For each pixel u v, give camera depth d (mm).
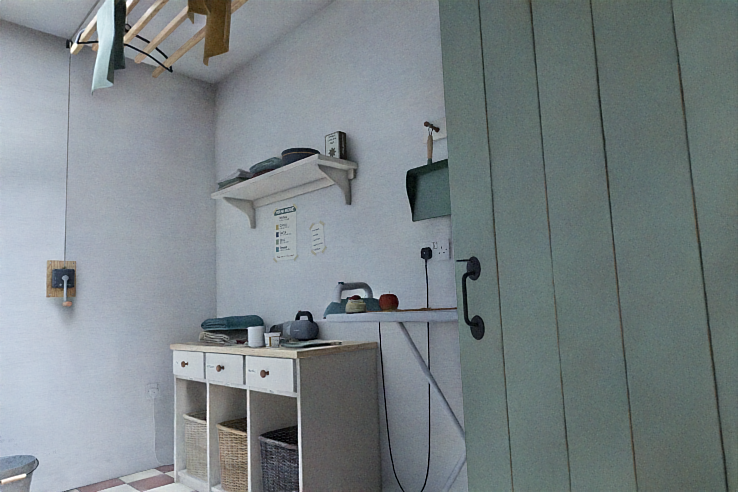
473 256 1166
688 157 813
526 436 1037
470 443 1156
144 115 3165
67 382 2711
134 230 3045
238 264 3204
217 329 2707
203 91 3474
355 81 2498
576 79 974
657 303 843
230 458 2362
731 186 763
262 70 3110
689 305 804
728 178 767
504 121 1107
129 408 2919
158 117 3227
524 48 1071
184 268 3243
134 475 2856
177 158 3288
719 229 774
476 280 1157
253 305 3059
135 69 3156
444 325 2046
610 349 904
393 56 2321
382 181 2335
